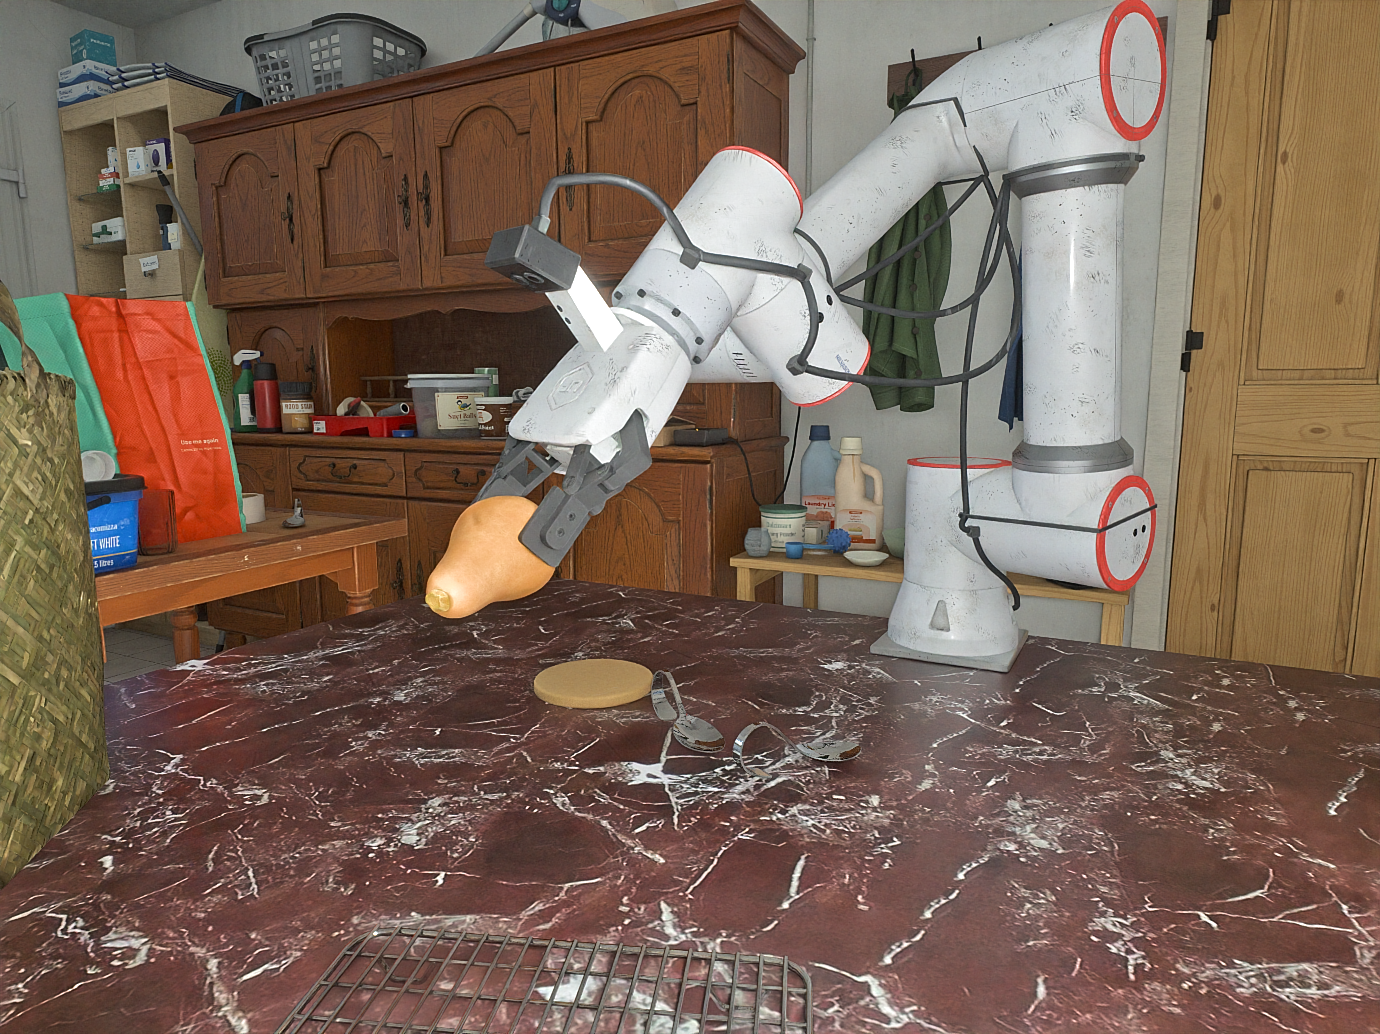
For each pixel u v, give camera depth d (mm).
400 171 2605
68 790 637
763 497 2466
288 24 3261
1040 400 867
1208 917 516
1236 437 2044
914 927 509
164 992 459
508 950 491
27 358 592
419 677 951
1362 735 777
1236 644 2107
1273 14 1905
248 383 2984
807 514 2404
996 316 2252
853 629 1123
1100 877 558
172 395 1493
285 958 485
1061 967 473
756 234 605
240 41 3391
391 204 2651
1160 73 804
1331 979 462
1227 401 2043
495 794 678
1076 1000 448
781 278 627
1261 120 1941
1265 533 2047
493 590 503
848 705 859
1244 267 1991
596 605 1255
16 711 570
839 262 808
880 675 946
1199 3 1949
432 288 2631
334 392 2979
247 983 465
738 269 599
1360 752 742
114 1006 449
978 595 983
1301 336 1963
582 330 572
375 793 681
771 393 2499
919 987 458
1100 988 456
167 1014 443
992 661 958
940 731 793
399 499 2649
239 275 3021
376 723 822
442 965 451
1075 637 2271
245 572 1503
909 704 861
